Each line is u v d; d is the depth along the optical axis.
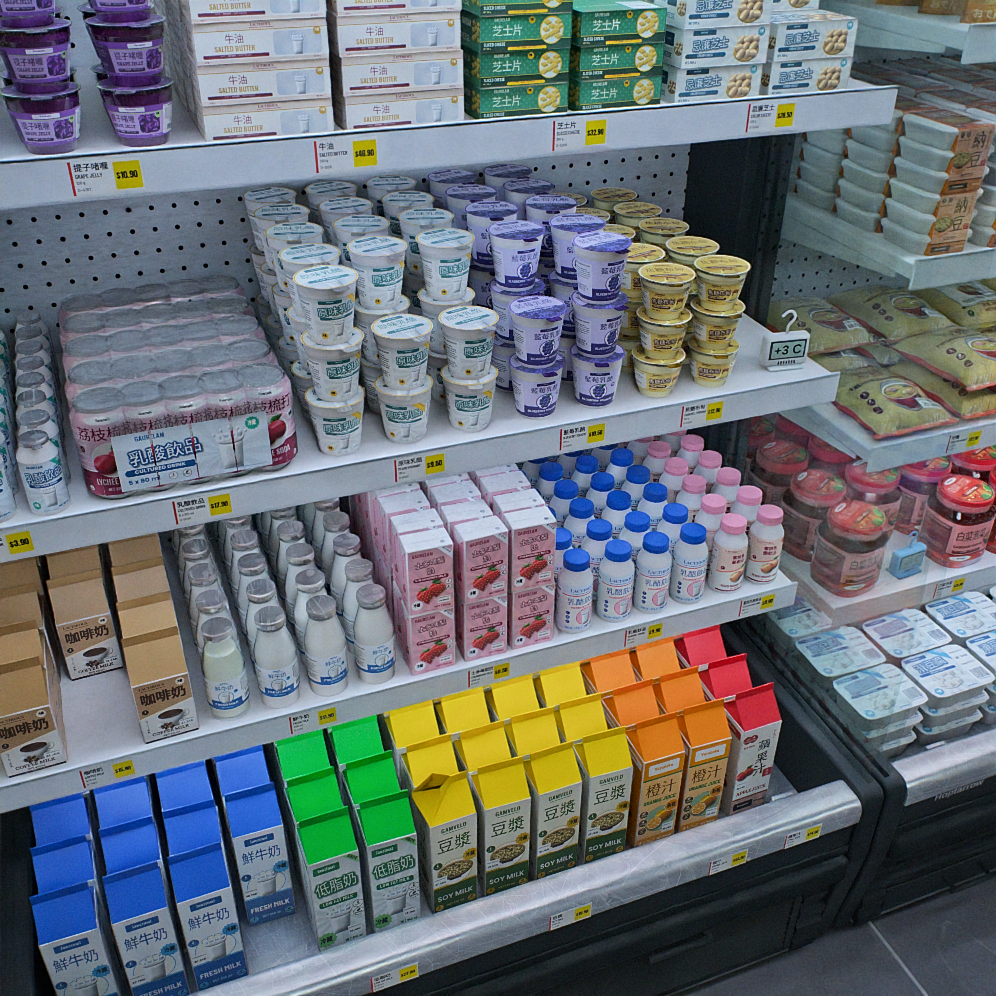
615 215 1.540
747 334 1.574
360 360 1.319
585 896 1.461
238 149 1.008
